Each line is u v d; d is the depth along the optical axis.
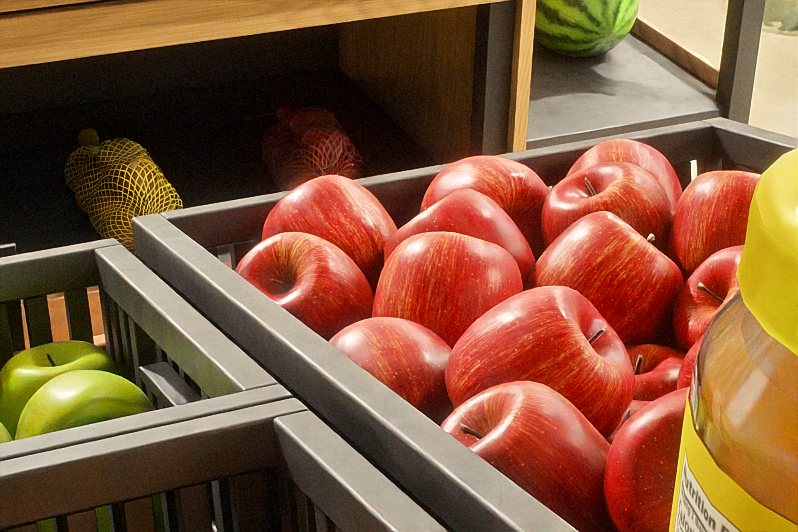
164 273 0.913
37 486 0.642
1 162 2.589
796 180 0.244
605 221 0.868
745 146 1.060
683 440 0.258
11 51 2.006
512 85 2.341
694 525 0.251
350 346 0.756
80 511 0.653
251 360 0.743
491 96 2.340
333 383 0.682
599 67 2.709
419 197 1.017
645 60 2.740
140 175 2.332
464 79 2.483
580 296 0.737
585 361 0.704
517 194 0.967
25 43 2.008
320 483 0.631
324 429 0.658
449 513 0.589
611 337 0.741
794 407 0.231
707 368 0.251
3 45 1.998
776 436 0.232
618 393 0.712
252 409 0.685
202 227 0.966
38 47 2.017
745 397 0.238
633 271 0.852
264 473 0.715
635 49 2.780
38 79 2.737
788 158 0.249
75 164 2.463
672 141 1.079
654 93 2.623
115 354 0.943
